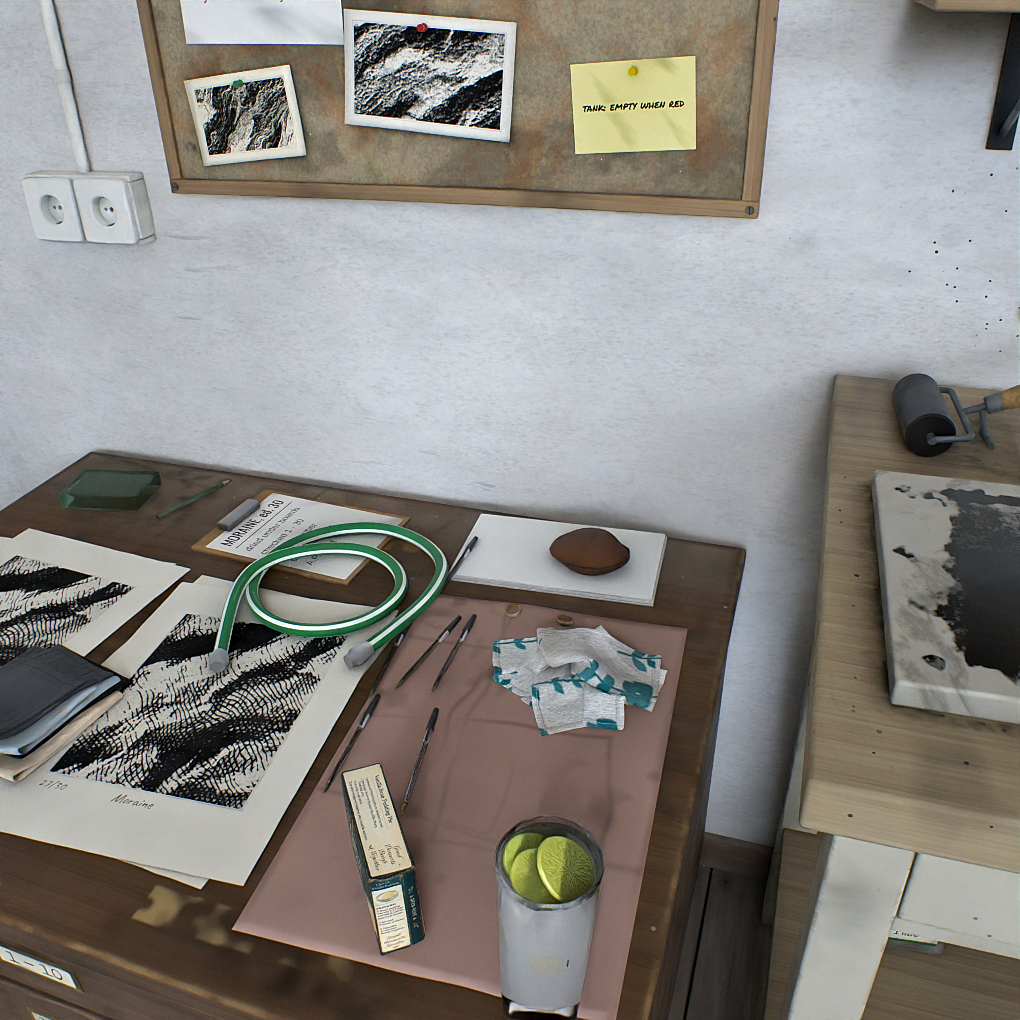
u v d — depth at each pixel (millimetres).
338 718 900
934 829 492
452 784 821
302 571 1118
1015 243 904
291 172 1104
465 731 878
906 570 642
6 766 832
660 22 897
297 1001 647
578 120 967
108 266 1278
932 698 542
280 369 1271
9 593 1093
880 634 613
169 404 1369
